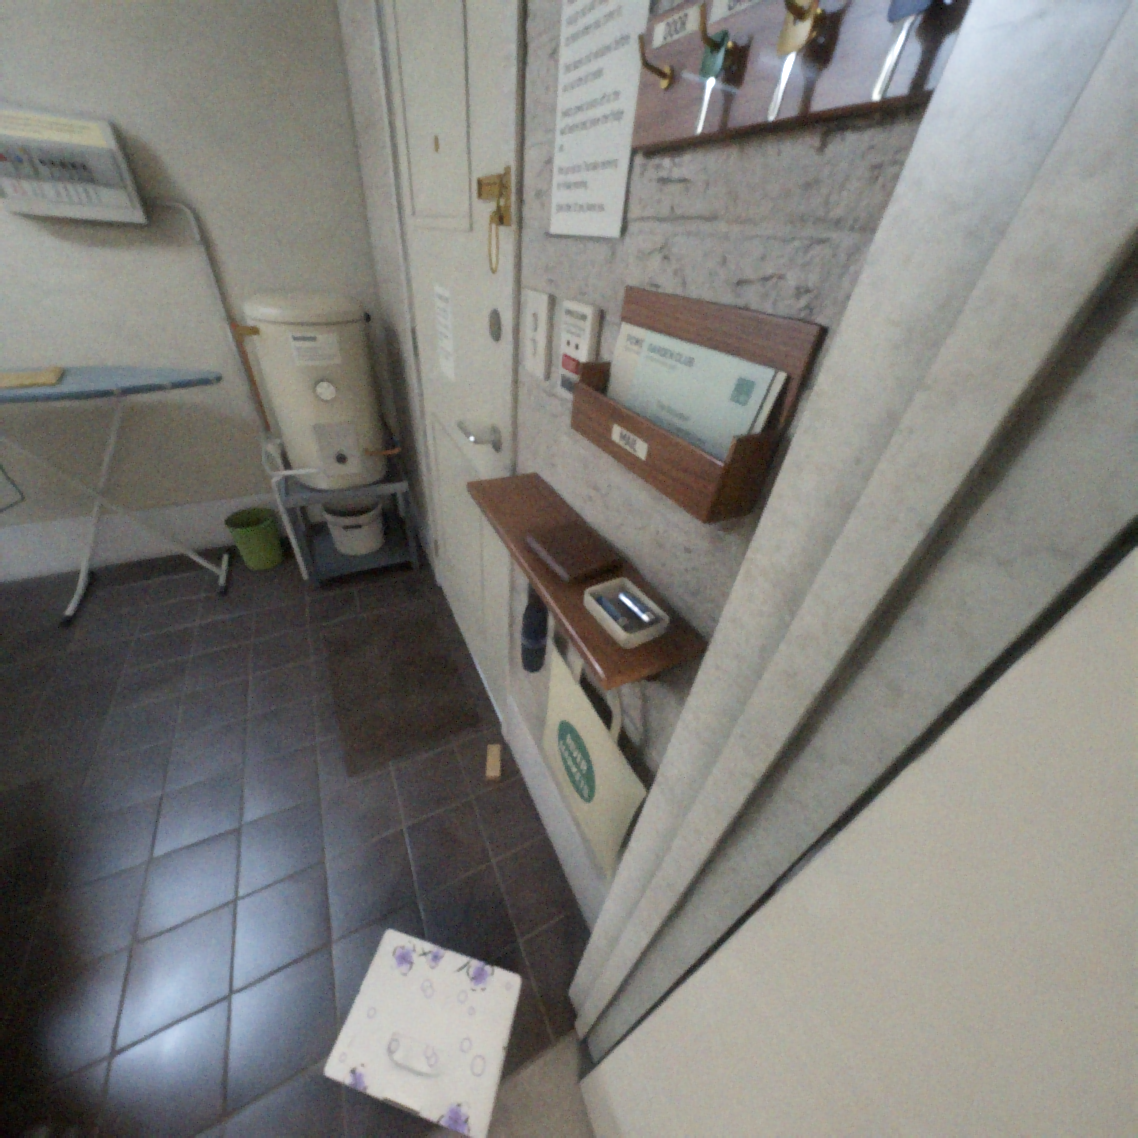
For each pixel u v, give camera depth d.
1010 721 0.137
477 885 1.146
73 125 1.317
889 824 0.179
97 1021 0.907
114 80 1.339
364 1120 0.833
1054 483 0.148
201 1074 0.862
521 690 1.213
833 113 0.262
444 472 1.519
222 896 1.088
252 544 1.997
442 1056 0.807
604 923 0.663
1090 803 0.124
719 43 0.298
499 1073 0.798
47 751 1.339
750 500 0.380
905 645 0.201
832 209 0.287
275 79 1.475
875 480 0.187
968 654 0.180
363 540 2.078
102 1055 0.872
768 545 0.256
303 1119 0.828
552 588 0.534
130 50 1.322
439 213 0.992
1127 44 0.113
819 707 0.248
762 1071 0.294
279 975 0.983
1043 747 0.131
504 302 0.741
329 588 2.027
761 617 0.272
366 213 1.765
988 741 0.143
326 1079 0.869
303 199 1.663
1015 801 0.139
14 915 1.031
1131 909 0.120
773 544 0.253
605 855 0.772
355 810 1.270
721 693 0.319
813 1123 0.257
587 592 0.498
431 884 1.140
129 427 1.806
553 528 0.612
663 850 0.448
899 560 0.186
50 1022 0.902
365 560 2.092
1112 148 0.118
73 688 1.517
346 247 1.795
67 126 1.313
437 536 1.924
